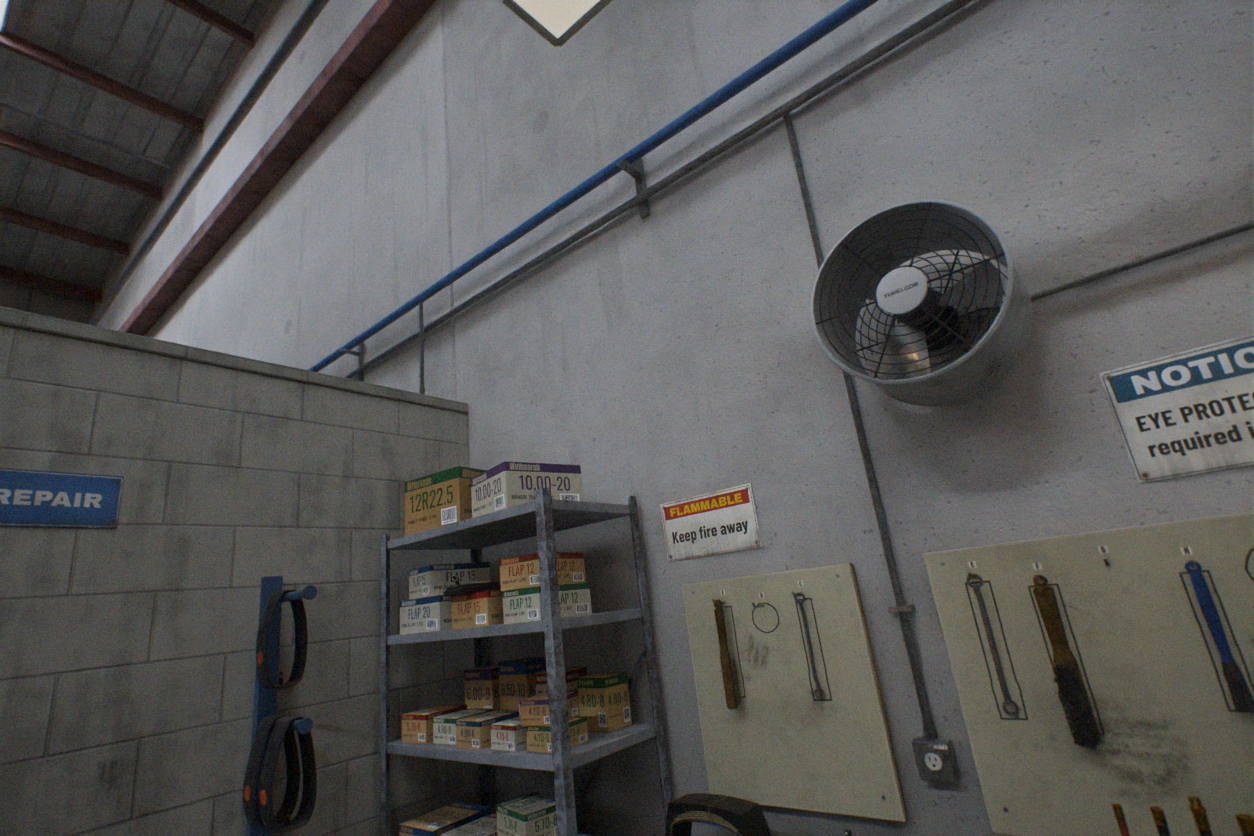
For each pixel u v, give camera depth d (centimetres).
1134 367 138.0
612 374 241.0
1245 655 117.7
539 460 260.4
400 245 369.3
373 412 259.8
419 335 319.7
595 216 261.7
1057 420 146.0
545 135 293.4
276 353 469.6
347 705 220.4
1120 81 148.5
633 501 218.0
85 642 172.1
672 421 218.7
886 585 164.6
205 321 601.2
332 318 414.8
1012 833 136.2
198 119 730.5
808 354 189.4
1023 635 140.5
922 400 155.3
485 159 323.9
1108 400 140.1
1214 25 138.7
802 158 201.5
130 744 173.5
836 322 164.5
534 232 287.2
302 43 544.4
